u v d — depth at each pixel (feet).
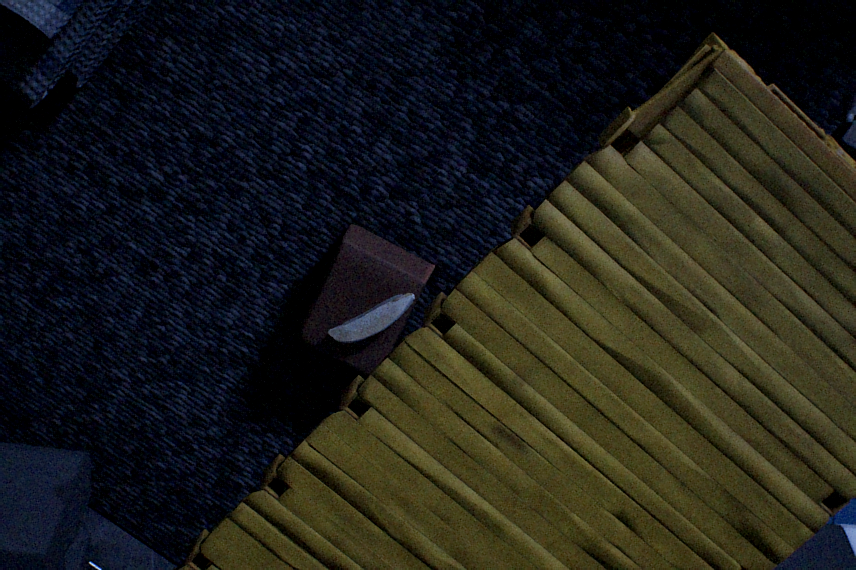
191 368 1.241
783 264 0.353
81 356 1.258
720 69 0.337
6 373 1.279
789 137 0.343
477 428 0.372
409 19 1.095
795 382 0.365
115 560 1.258
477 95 1.106
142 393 1.259
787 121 0.342
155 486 1.291
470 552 0.386
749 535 0.382
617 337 0.361
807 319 0.358
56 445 1.296
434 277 1.167
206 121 1.157
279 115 1.143
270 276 1.195
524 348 0.363
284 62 1.126
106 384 1.263
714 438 0.371
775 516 0.379
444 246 1.156
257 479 1.268
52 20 1.048
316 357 1.214
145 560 1.279
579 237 0.352
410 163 1.136
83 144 1.185
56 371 1.268
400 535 0.385
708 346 0.362
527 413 0.370
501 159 1.121
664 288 0.356
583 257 0.354
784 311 0.357
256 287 1.201
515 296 0.358
